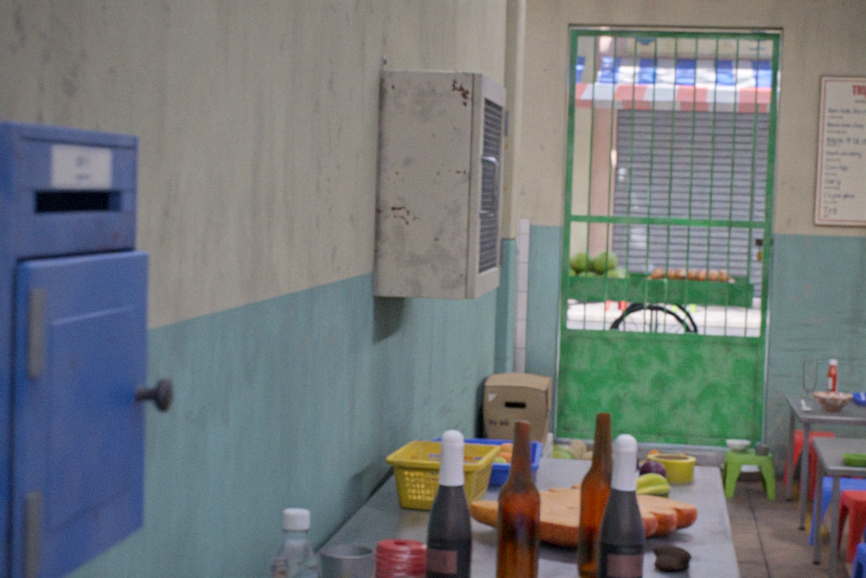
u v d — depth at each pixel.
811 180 8.552
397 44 3.601
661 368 8.821
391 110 3.395
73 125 1.667
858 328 8.563
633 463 2.538
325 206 2.913
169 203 1.999
